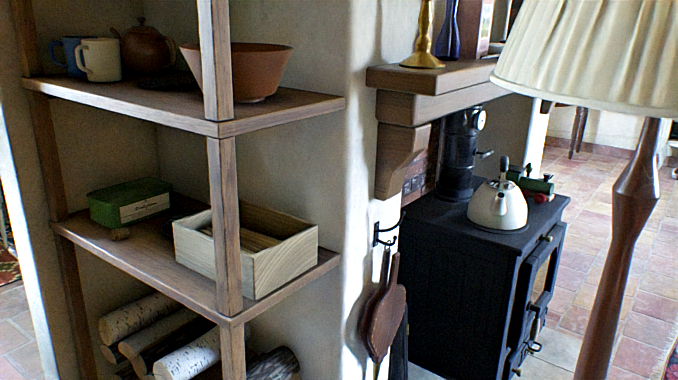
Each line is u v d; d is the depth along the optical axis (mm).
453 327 1769
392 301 1342
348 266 1238
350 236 1211
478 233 1629
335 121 1121
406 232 1787
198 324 1571
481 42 1326
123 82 1175
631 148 5088
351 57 1057
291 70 1159
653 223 3604
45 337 1476
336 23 1050
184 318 1511
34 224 1339
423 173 2500
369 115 1155
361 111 1124
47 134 1259
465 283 1691
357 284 1294
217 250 920
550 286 1985
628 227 614
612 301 652
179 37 1368
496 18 1634
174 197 1524
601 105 444
